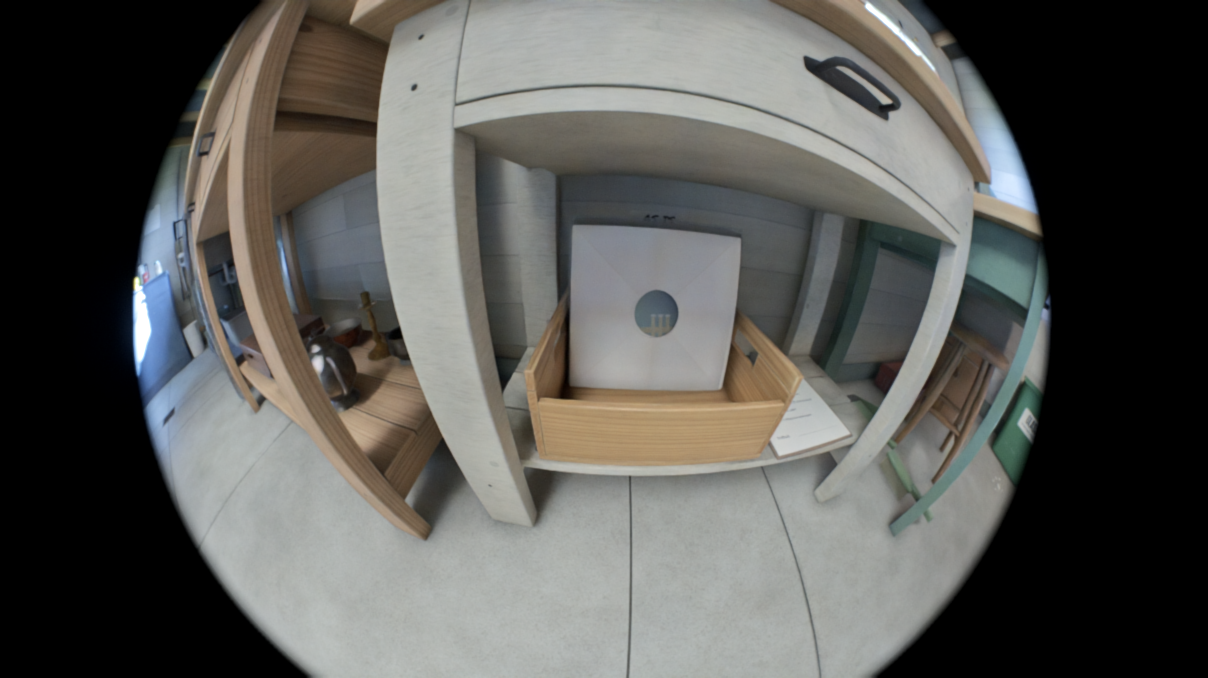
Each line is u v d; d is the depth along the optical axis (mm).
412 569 251
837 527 277
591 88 128
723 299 445
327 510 276
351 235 657
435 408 260
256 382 325
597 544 369
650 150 241
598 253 445
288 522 180
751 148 166
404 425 375
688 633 185
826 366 628
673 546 355
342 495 331
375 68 171
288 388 152
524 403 467
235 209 66
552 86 127
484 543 347
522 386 513
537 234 544
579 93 130
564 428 317
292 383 146
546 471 527
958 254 105
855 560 180
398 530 317
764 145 149
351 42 103
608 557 343
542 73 122
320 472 354
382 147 144
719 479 488
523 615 225
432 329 213
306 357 170
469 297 207
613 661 151
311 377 174
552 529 395
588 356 486
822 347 703
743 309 676
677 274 442
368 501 267
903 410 228
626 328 470
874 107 84
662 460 336
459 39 106
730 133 144
